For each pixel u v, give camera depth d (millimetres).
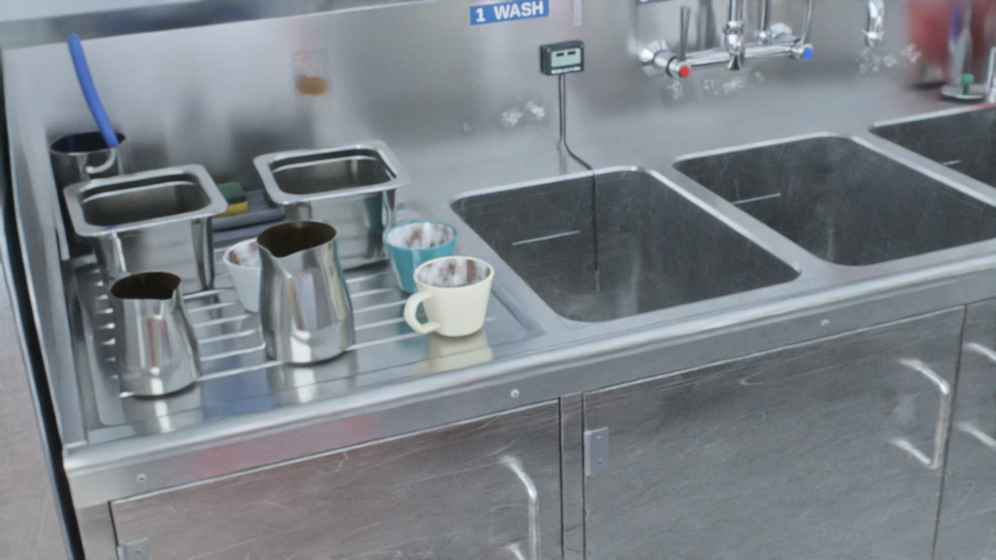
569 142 1780
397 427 1180
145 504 1116
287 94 1603
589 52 1738
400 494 1213
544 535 1300
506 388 1209
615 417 1275
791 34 1838
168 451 1090
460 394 1192
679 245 1639
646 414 1288
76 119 1519
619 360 1246
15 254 1175
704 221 1565
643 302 1764
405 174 1417
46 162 1526
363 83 1635
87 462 1066
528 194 1667
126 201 1449
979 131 1912
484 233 1664
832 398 1376
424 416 1187
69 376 1194
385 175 1475
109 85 1518
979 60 1995
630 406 1276
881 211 1746
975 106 1895
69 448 1080
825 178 1829
